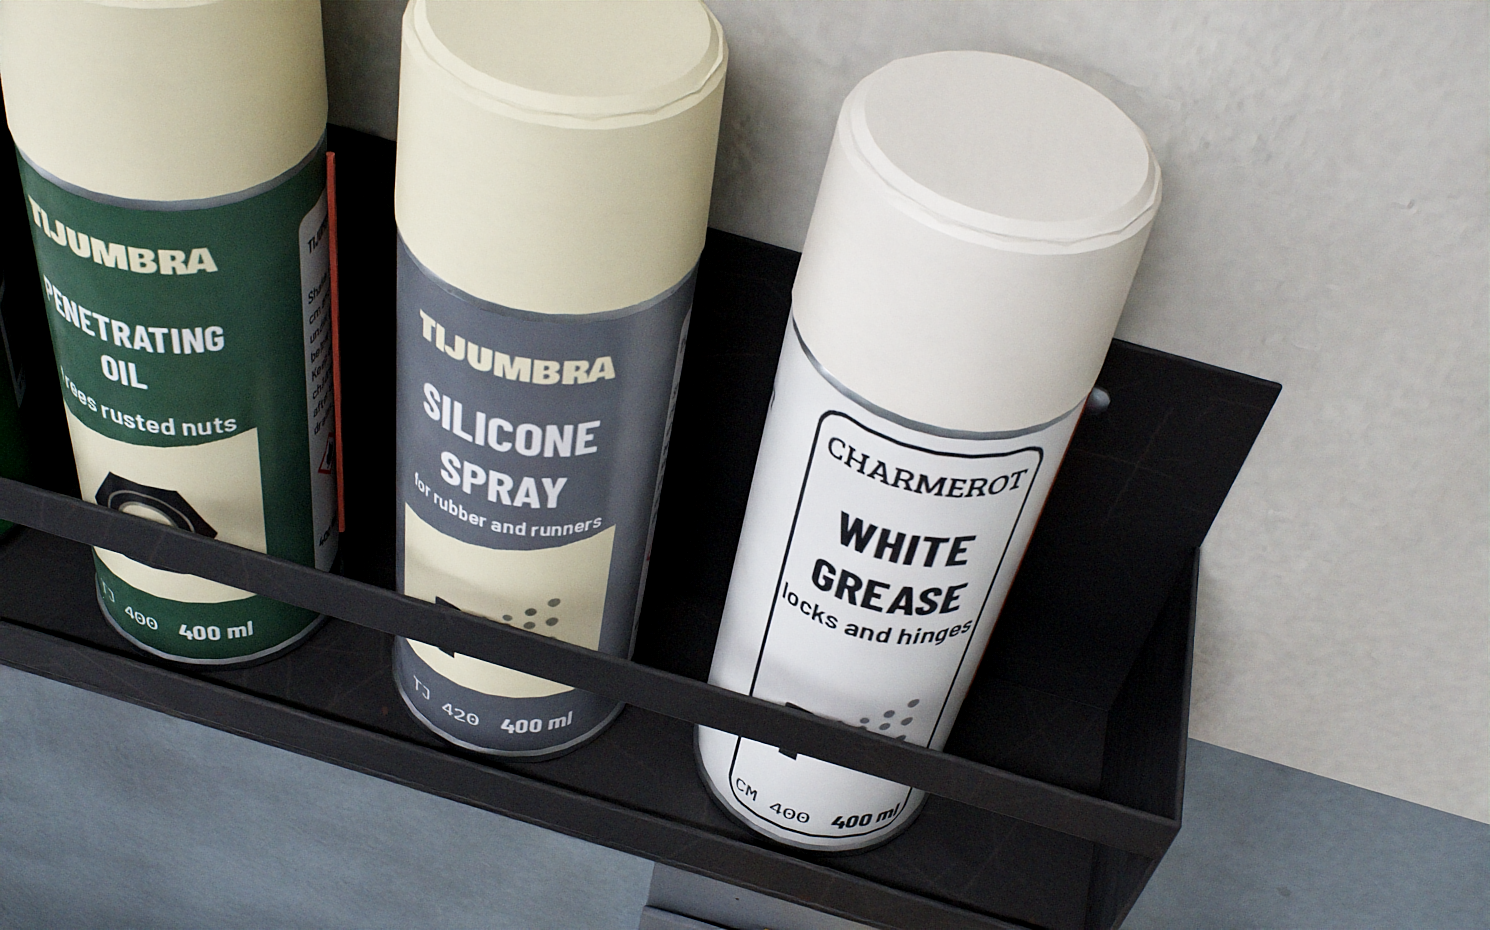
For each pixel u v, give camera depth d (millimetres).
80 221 342
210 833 660
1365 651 442
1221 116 348
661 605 483
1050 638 465
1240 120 348
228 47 318
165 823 663
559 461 360
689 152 318
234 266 354
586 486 369
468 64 302
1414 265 361
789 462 354
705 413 439
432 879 642
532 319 331
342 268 435
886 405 323
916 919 417
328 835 639
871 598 361
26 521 394
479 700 421
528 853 612
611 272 325
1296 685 457
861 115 310
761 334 416
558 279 323
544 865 615
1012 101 320
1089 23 342
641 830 420
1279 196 358
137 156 328
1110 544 435
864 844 432
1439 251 357
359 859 645
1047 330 308
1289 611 439
